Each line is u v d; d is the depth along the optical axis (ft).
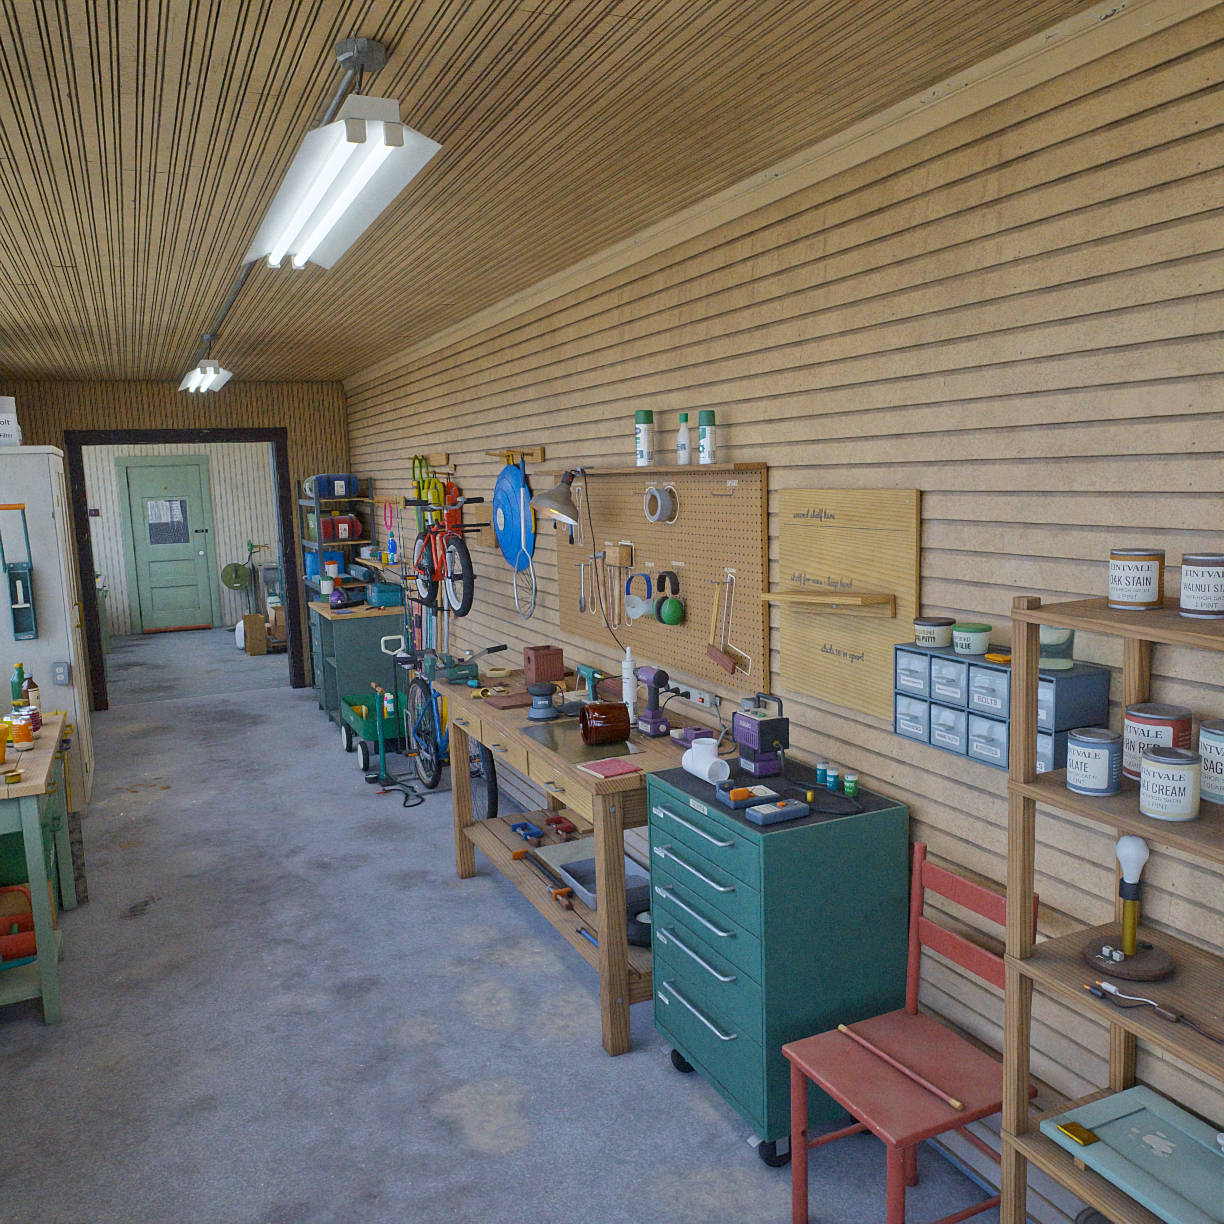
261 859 16.380
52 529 17.997
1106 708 6.902
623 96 7.777
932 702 7.792
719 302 10.921
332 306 16.699
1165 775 5.492
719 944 8.908
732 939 8.693
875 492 8.801
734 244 10.579
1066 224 6.902
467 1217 8.322
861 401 8.962
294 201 7.794
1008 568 7.626
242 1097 10.052
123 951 13.301
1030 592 7.468
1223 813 5.595
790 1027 8.429
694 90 7.680
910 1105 7.139
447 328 19.553
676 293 11.740
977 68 7.346
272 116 7.926
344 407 29.513
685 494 11.749
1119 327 6.603
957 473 8.009
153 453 41.279
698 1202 8.398
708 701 11.645
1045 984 6.185
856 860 8.521
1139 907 6.792
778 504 10.137
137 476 41.142
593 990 11.890
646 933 11.066
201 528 42.339
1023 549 7.467
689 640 11.970
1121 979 6.096
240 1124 9.630
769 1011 8.322
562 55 6.959
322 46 6.675
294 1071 10.464
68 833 14.603
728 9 6.343
